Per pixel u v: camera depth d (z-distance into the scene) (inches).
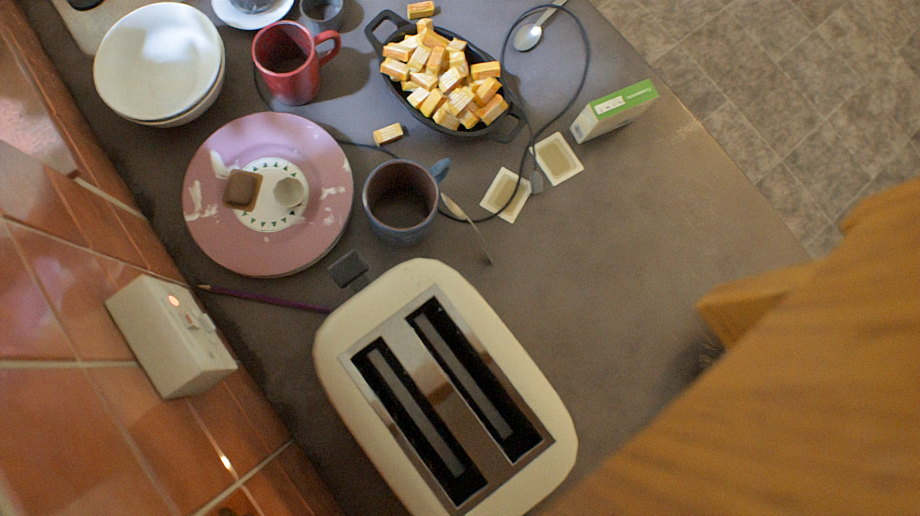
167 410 14.39
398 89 26.94
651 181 26.28
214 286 25.11
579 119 25.57
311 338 24.87
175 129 27.04
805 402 4.40
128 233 21.73
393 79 26.41
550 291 25.22
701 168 26.40
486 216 25.98
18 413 8.76
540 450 16.67
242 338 24.90
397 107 27.17
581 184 26.27
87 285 14.88
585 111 24.72
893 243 5.61
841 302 5.45
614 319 24.93
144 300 15.10
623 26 68.15
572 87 27.32
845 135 65.01
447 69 25.84
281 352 24.76
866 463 3.20
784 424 4.36
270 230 25.09
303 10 27.52
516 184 26.17
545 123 26.93
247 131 25.70
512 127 26.90
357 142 26.81
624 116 25.14
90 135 26.12
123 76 26.13
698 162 26.46
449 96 26.07
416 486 16.53
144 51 26.58
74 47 28.13
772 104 65.88
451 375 23.71
